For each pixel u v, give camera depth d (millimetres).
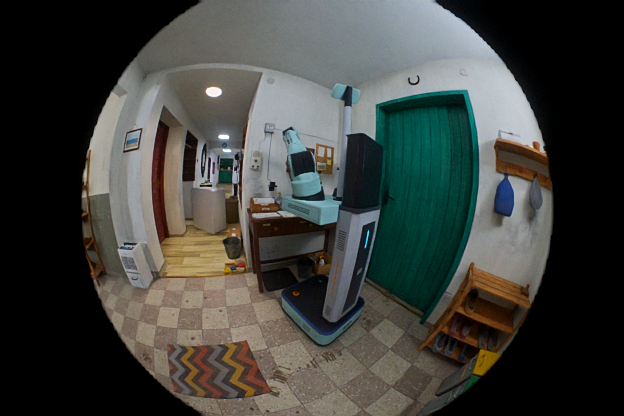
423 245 1057
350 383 401
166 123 1167
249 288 1257
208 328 636
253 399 203
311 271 1732
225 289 1142
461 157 713
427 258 1009
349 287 708
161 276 868
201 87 1023
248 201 1386
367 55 793
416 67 691
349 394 310
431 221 1000
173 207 1739
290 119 1413
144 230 736
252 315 930
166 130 1306
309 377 459
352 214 598
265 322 891
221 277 1299
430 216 1009
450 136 760
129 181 540
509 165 272
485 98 277
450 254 820
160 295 641
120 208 468
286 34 582
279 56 891
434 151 923
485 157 456
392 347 647
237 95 1493
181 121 1379
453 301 591
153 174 1226
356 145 567
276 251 1671
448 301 632
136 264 513
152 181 1225
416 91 803
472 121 471
